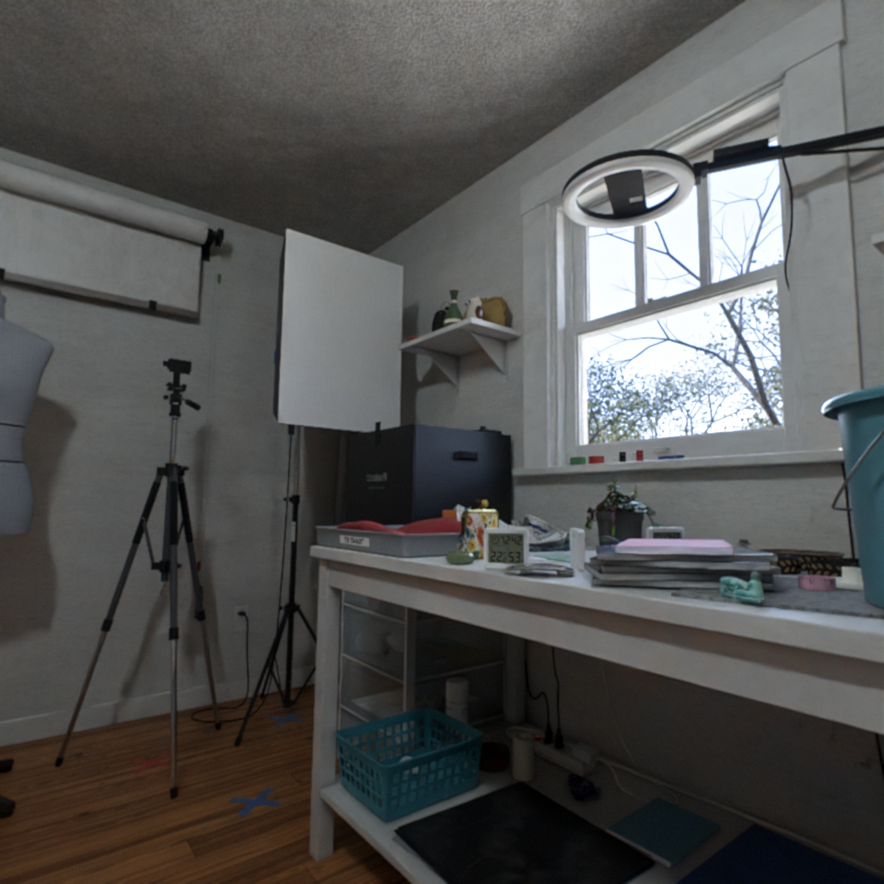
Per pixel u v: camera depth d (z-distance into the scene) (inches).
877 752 44.34
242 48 64.07
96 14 59.83
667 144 63.16
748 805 51.47
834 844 46.11
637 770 58.84
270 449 104.64
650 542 33.90
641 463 60.47
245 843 56.37
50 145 82.08
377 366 85.57
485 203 87.76
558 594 31.98
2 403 65.13
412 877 41.87
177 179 90.34
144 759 74.37
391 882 50.84
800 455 48.38
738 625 24.13
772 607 25.21
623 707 62.29
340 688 76.25
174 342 95.60
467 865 42.16
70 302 86.68
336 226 105.01
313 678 106.08
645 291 68.99
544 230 76.23
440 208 97.34
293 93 71.02
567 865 42.32
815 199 50.10
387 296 87.65
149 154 83.91
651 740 59.40
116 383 89.75
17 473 66.45
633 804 52.11
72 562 84.40
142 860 53.50
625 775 57.71
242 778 69.61
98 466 87.39
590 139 72.01
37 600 81.46
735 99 56.71
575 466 67.48
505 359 81.31
